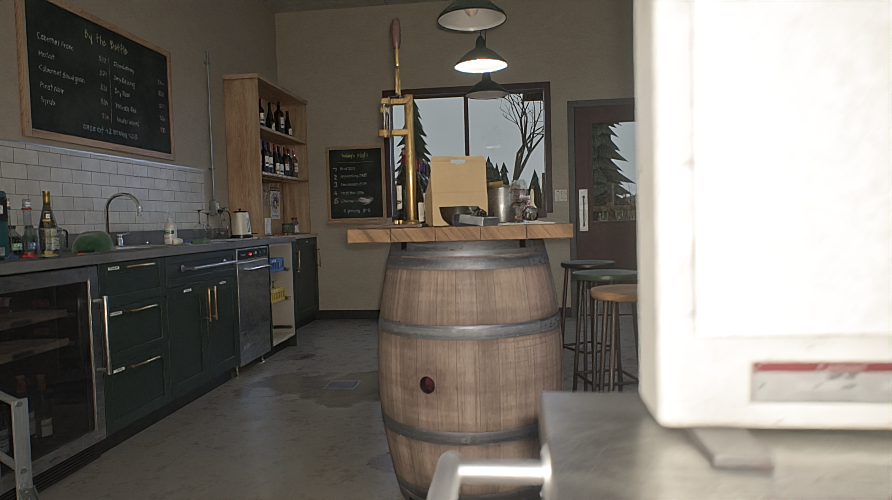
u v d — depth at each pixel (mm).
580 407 492
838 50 389
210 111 4665
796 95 393
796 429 429
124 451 2692
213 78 4786
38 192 2971
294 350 4723
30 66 2932
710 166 402
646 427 442
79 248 2728
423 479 2010
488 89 4527
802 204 396
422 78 5945
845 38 388
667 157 407
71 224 3188
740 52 396
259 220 4959
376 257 6086
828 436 414
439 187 2307
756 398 407
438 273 1946
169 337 3091
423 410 1953
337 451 2619
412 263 2003
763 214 399
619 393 527
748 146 398
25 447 1708
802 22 391
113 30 3543
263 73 5769
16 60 2869
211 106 4743
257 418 3095
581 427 446
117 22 3621
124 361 2743
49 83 3051
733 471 363
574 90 5781
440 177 2310
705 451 387
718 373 410
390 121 6063
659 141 409
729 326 405
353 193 6067
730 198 401
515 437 1944
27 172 2906
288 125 5933
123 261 2740
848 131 391
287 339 4884
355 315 6140
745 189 400
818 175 394
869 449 390
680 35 402
